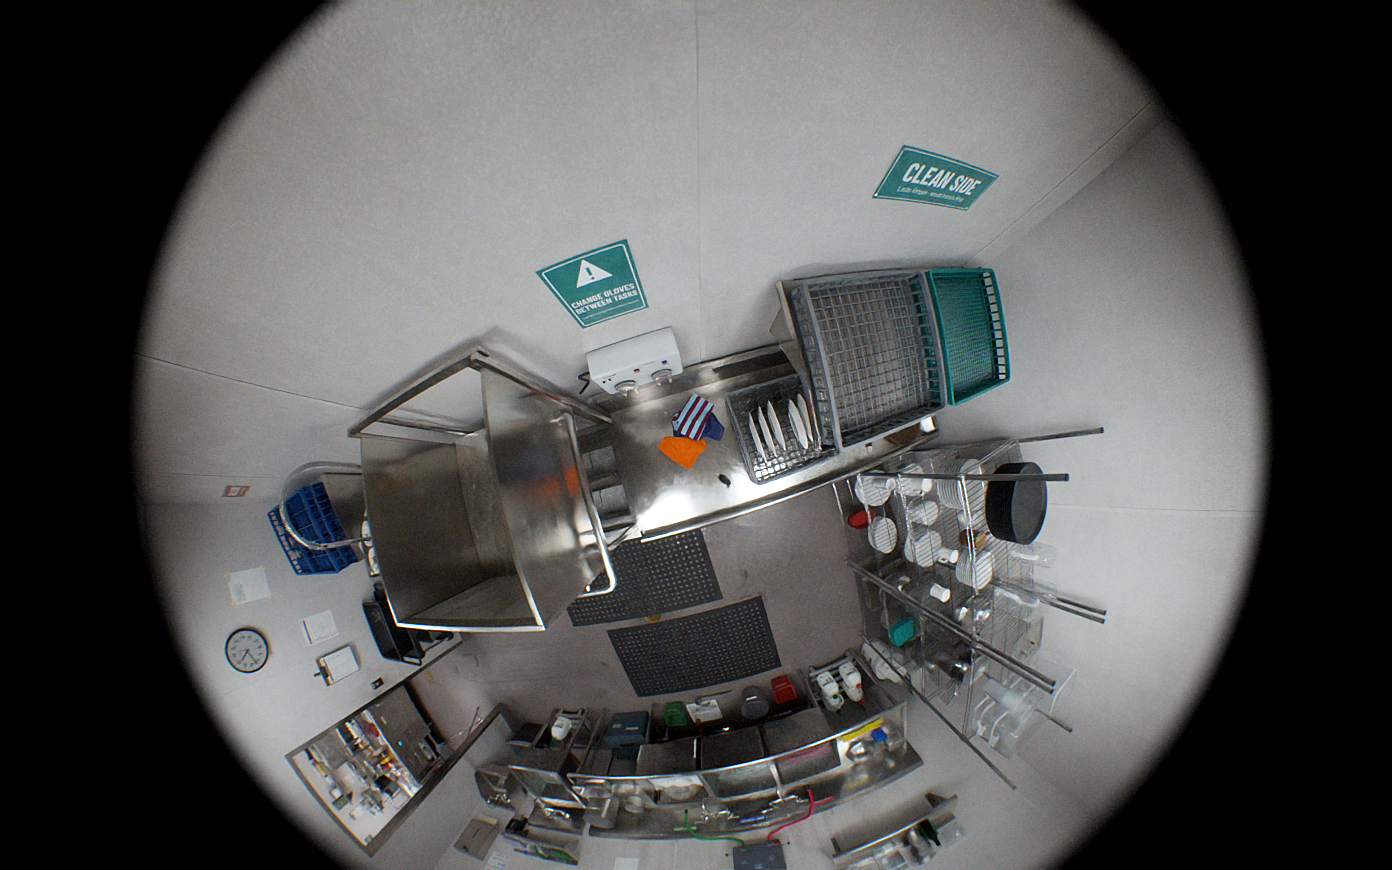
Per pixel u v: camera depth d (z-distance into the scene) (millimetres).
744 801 964
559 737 1514
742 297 779
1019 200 352
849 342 758
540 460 658
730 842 642
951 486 1072
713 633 2033
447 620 449
